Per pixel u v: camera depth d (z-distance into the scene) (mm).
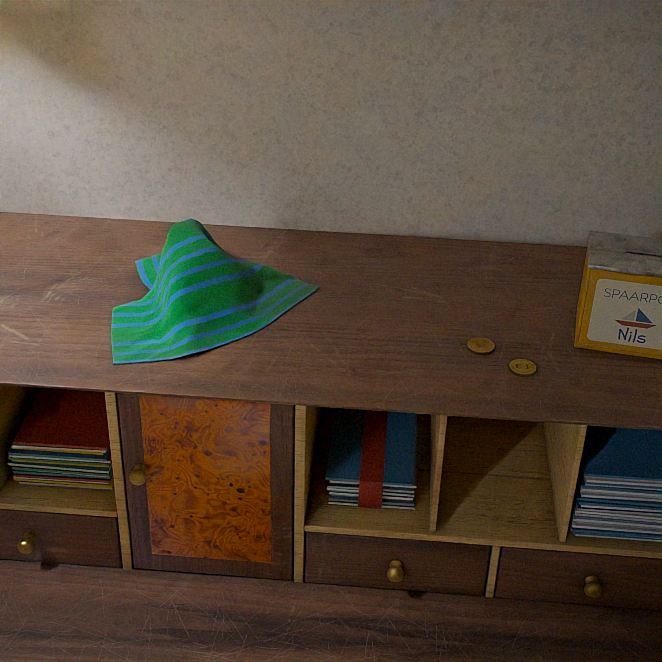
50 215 1173
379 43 1076
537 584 1112
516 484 1156
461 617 1104
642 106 1088
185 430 1041
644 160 1118
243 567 1133
